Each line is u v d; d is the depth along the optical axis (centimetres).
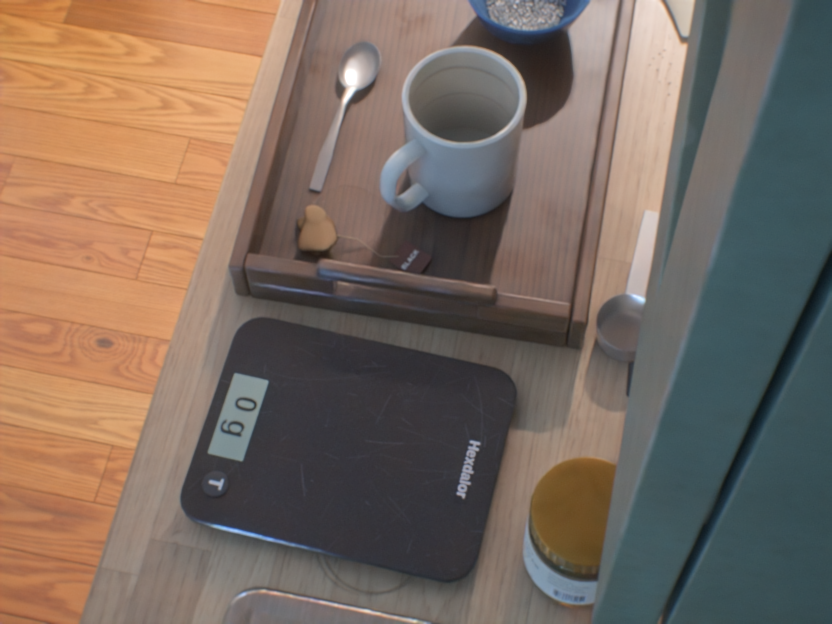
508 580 95.7
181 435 100.6
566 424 100.6
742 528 33.6
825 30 18.5
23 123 221.5
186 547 97.0
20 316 206.7
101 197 215.4
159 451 100.1
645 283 102.8
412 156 99.7
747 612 38.8
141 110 222.3
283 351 101.4
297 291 103.1
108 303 207.4
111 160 218.3
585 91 112.1
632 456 36.9
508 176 104.6
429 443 98.2
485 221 107.0
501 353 103.1
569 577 89.3
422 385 100.1
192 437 100.5
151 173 217.2
